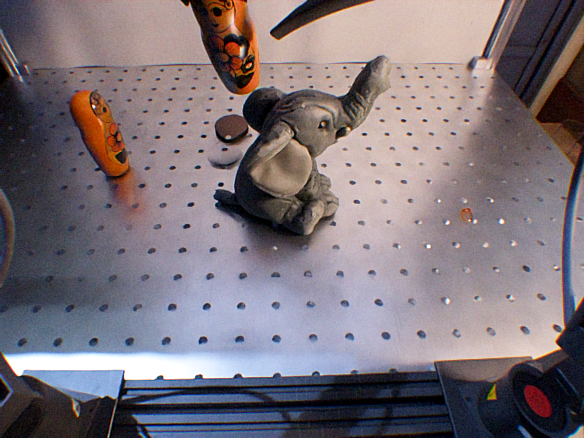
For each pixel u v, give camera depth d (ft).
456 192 2.186
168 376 1.480
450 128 2.615
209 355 1.539
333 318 1.653
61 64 3.163
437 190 2.196
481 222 2.031
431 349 1.558
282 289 1.749
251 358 1.532
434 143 2.498
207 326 1.624
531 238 1.957
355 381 1.378
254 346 1.566
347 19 2.967
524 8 4.163
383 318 1.653
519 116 2.731
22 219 2.029
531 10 4.181
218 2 1.187
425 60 3.250
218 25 1.261
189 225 2.024
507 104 2.839
